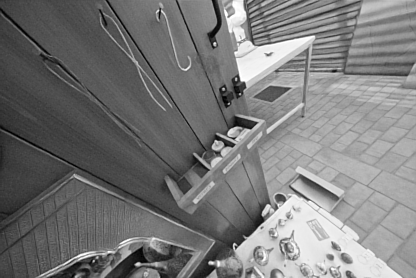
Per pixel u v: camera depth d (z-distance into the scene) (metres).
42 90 0.173
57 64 0.174
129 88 0.228
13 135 0.173
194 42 0.265
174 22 0.233
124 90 0.225
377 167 0.987
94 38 0.184
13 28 0.146
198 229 0.532
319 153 1.236
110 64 0.203
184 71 0.274
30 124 0.177
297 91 2.078
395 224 0.762
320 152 1.239
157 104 0.265
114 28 0.192
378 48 1.501
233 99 0.386
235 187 0.583
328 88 1.831
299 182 1.125
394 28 1.340
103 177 0.253
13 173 0.184
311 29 1.990
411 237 0.711
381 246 0.728
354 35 1.594
